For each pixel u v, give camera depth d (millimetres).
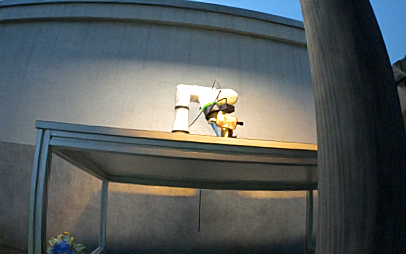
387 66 555
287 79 2756
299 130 2619
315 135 2636
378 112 497
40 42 2434
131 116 2390
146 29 2652
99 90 2405
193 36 2712
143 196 2223
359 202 472
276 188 2096
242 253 2216
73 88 2368
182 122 1931
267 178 1640
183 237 2182
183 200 2268
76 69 2422
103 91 2408
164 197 2250
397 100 534
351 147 511
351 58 555
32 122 2217
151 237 2140
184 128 1921
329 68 590
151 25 2674
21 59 2352
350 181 494
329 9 612
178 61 2607
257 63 2746
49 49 2430
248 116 2568
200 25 2716
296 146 833
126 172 1625
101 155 1087
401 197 454
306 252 1994
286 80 2750
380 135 484
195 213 2254
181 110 1958
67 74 2394
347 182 496
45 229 673
